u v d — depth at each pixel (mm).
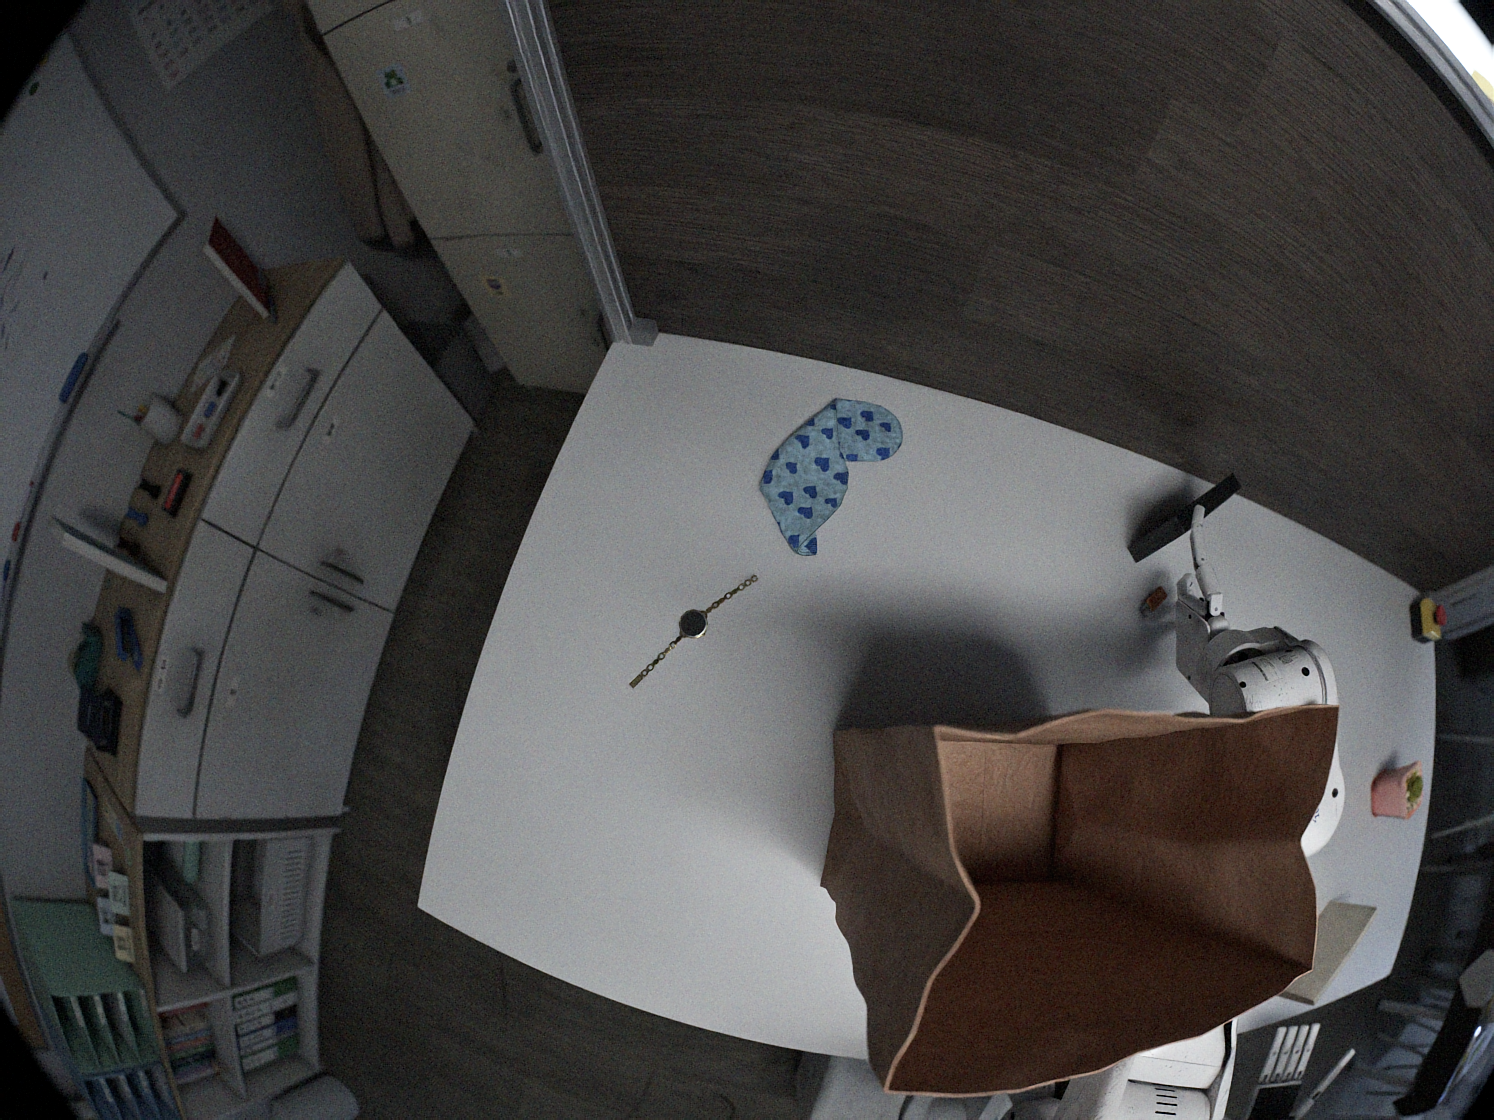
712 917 467
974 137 331
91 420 470
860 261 499
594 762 518
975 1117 611
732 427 637
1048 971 246
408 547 1277
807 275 536
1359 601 548
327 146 709
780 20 272
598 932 460
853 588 573
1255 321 362
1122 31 194
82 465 469
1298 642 295
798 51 297
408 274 1396
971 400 648
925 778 205
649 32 293
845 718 531
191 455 646
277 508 810
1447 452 300
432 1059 904
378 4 367
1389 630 528
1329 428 414
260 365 701
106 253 357
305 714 956
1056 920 337
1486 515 301
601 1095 911
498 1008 987
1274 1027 801
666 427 639
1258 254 299
